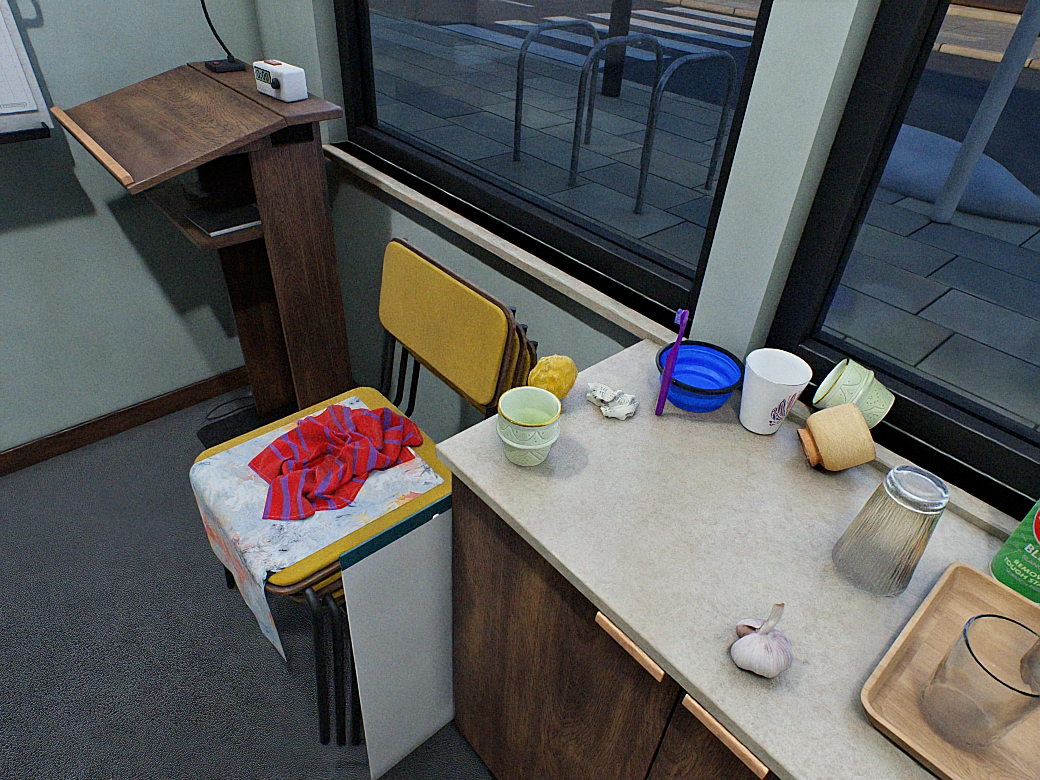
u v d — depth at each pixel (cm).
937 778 55.4
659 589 69.1
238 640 156.6
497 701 109.9
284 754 136.8
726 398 92.2
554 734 96.6
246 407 225.1
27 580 166.7
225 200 161.7
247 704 144.7
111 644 154.2
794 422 92.8
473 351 118.7
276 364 215.2
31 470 196.7
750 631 62.6
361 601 92.3
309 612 163.6
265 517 115.4
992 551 75.7
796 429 91.5
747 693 60.5
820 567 72.5
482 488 79.5
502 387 117.5
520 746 109.6
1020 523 70.2
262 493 120.4
